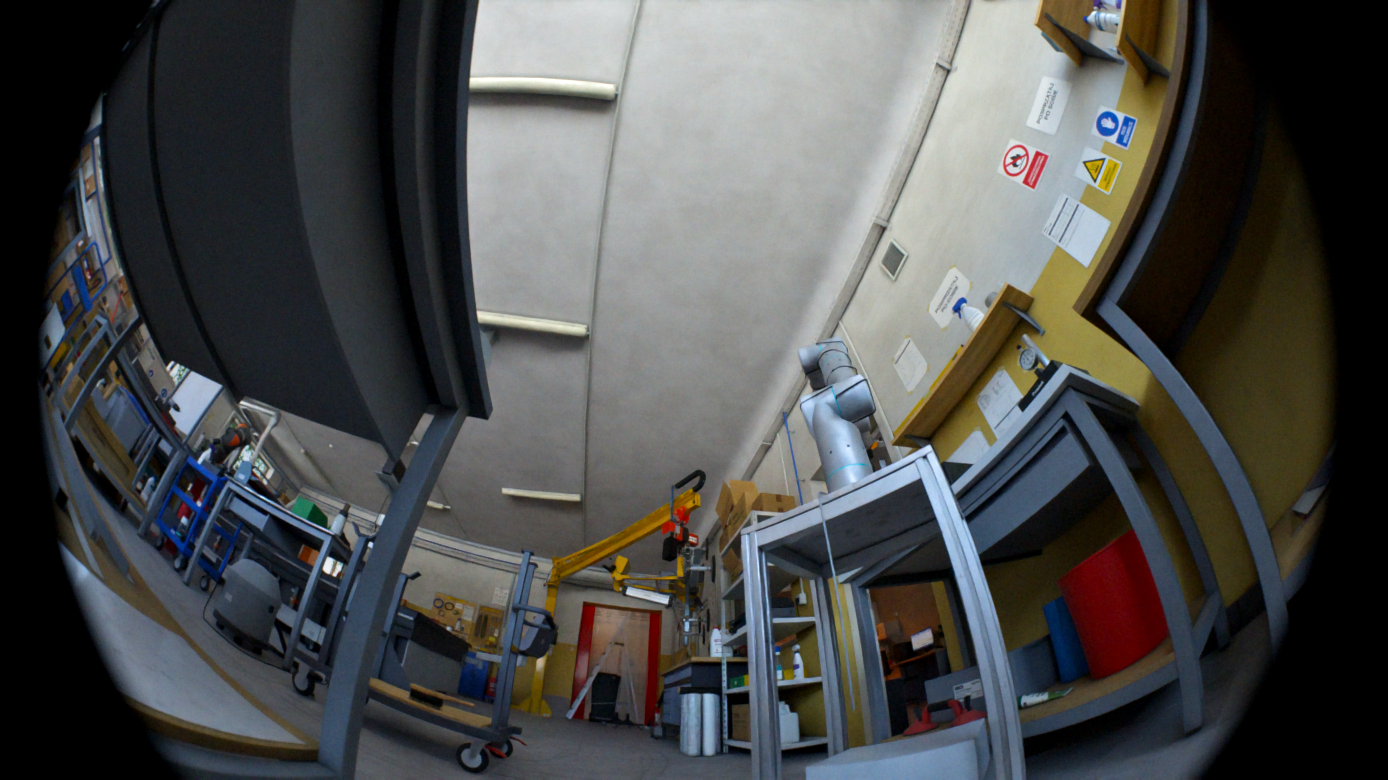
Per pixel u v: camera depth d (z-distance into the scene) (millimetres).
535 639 3534
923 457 634
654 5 1739
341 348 341
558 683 5552
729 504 3656
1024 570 988
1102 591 421
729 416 4227
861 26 1741
